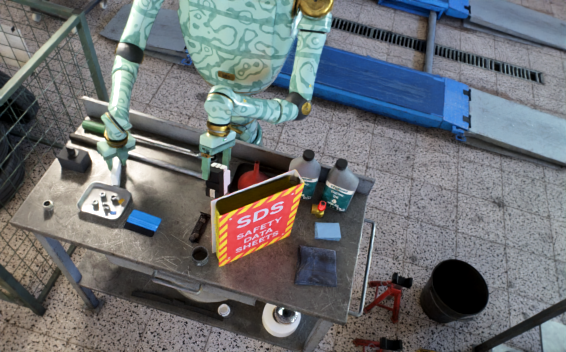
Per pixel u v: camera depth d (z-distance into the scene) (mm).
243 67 1423
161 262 1331
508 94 3369
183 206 1452
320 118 2965
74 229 1356
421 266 2413
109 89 2871
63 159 1432
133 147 1414
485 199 2744
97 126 1557
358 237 1470
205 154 1194
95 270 1841
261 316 1819
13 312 2006
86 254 1876
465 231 2585
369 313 2220
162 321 2067
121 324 2036
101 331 2007
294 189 1186
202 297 1811
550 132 3097
